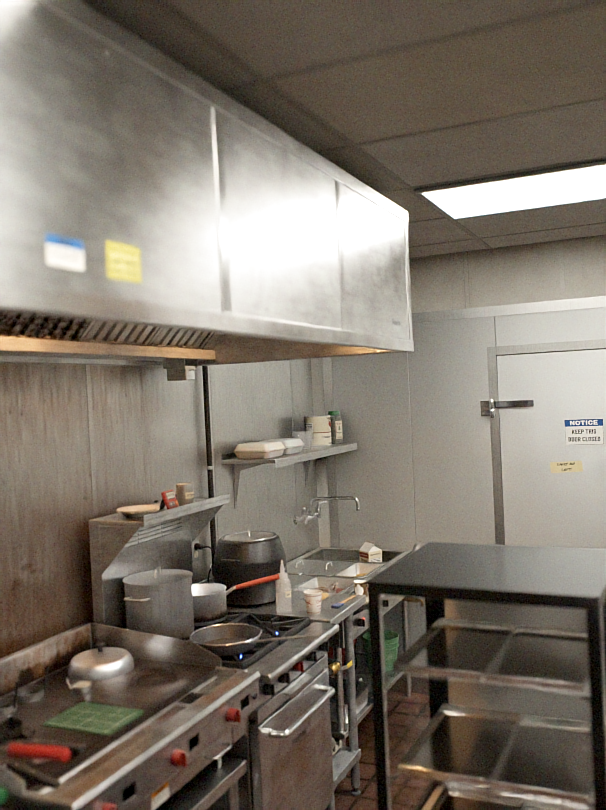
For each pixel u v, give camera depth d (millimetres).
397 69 1934
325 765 3159
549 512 4434
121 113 1489
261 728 2686
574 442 4365
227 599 3505
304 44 1771
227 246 1830
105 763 2002
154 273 1567
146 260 1545
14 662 2546
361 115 2242
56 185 1321
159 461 3474
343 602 3480
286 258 2123
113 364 3154
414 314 4707
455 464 4643
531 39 1802
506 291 4487
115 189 1464
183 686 2516
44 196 1294
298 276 2189
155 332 3050
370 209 2757
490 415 4509
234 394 4099
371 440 4853
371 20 1672
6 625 2645
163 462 3501
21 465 2732
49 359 2826
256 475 4286
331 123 2297
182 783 2293
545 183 3032
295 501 4721
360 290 2636
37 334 2533
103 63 1446
